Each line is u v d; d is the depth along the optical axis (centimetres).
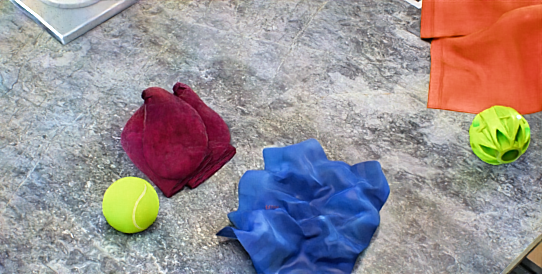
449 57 131.6
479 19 134.5
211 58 132.5
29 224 113.8
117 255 110.6
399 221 113.4
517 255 110.0
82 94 128.1
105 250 111.1
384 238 111.8
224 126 121.7
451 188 116.6
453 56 131.5
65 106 126.7
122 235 112.5
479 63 129.5
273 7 139.6
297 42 134.5
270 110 125.8
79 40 135.2
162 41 135.0
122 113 125.7
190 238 112.1
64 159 120.5
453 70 128.6
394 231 112.4
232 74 130.4
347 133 122.9
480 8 135.0
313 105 126.3
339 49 133.5
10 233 113.0
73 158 120.6
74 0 136.9
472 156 120.0
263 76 130.1
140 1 140.8
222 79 129.8
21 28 137.0
